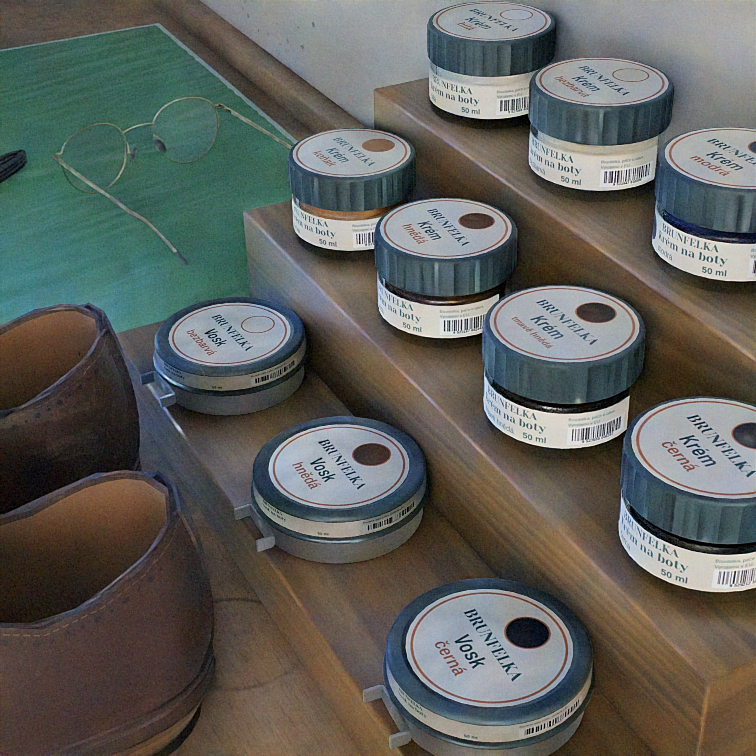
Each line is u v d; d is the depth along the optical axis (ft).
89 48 3.921
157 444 2.316
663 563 1.536
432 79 2.259
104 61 3.831
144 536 1.777
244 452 2.096
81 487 1.722
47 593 1.798
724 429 1.569
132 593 1.581
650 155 1.986
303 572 1.864
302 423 2.007
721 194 1.700
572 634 1.634
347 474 1.904
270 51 3.696
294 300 2.281
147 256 2.867
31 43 3.978
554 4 2.432
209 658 1.753
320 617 1.790
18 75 3.755
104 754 1.663
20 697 1.564
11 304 2.713
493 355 1.753
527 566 1.762
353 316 2.090
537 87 1.990
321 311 2.182
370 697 1.641
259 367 2.138
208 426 2.155
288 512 1.842
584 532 1.654
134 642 1.609
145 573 1.581
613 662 1.625
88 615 1.559
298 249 2.274
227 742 1.768
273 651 1.903
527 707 1.538
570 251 1.959
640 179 1.996
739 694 1.489
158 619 1.620
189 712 1.786
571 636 1.632
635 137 1.948
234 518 1.990
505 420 1.778
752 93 2.032
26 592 1.780
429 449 1.944
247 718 1.801
